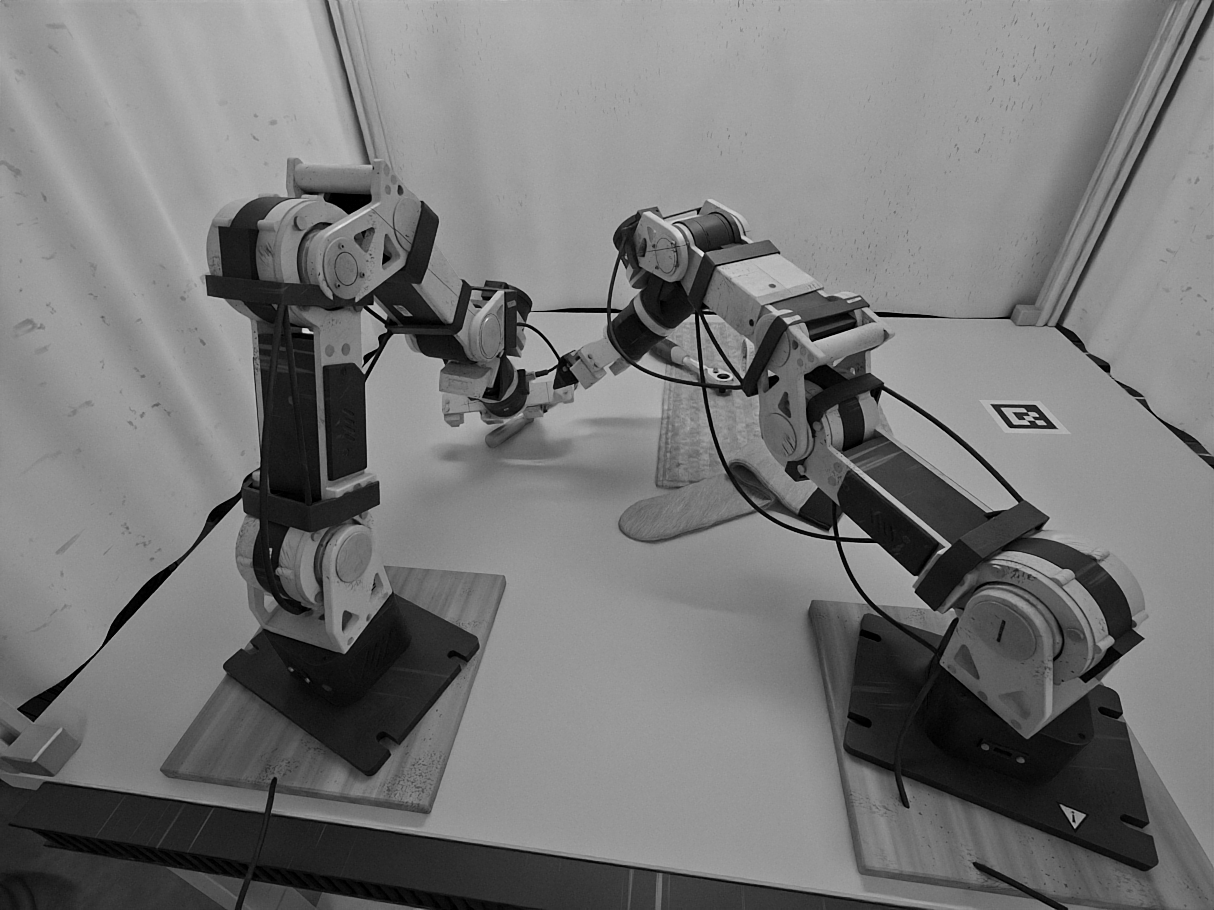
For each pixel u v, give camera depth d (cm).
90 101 50.6
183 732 46.7
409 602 53.1
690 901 36.6
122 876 112.8
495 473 71.4
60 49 48.0
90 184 52.1
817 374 45.5
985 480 66.4
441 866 38.7
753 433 75.0
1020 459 69.1
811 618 52.2
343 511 39.6
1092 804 37.5
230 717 45.9
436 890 37.7
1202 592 53.0
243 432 71.3
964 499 40.4
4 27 45.0
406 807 40.7
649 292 58.7
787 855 38.1
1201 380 69.2
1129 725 43.8
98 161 52.1
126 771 44.4
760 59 81.7
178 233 61.7
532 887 37.6
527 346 98.6
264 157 72.4
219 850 40.1
